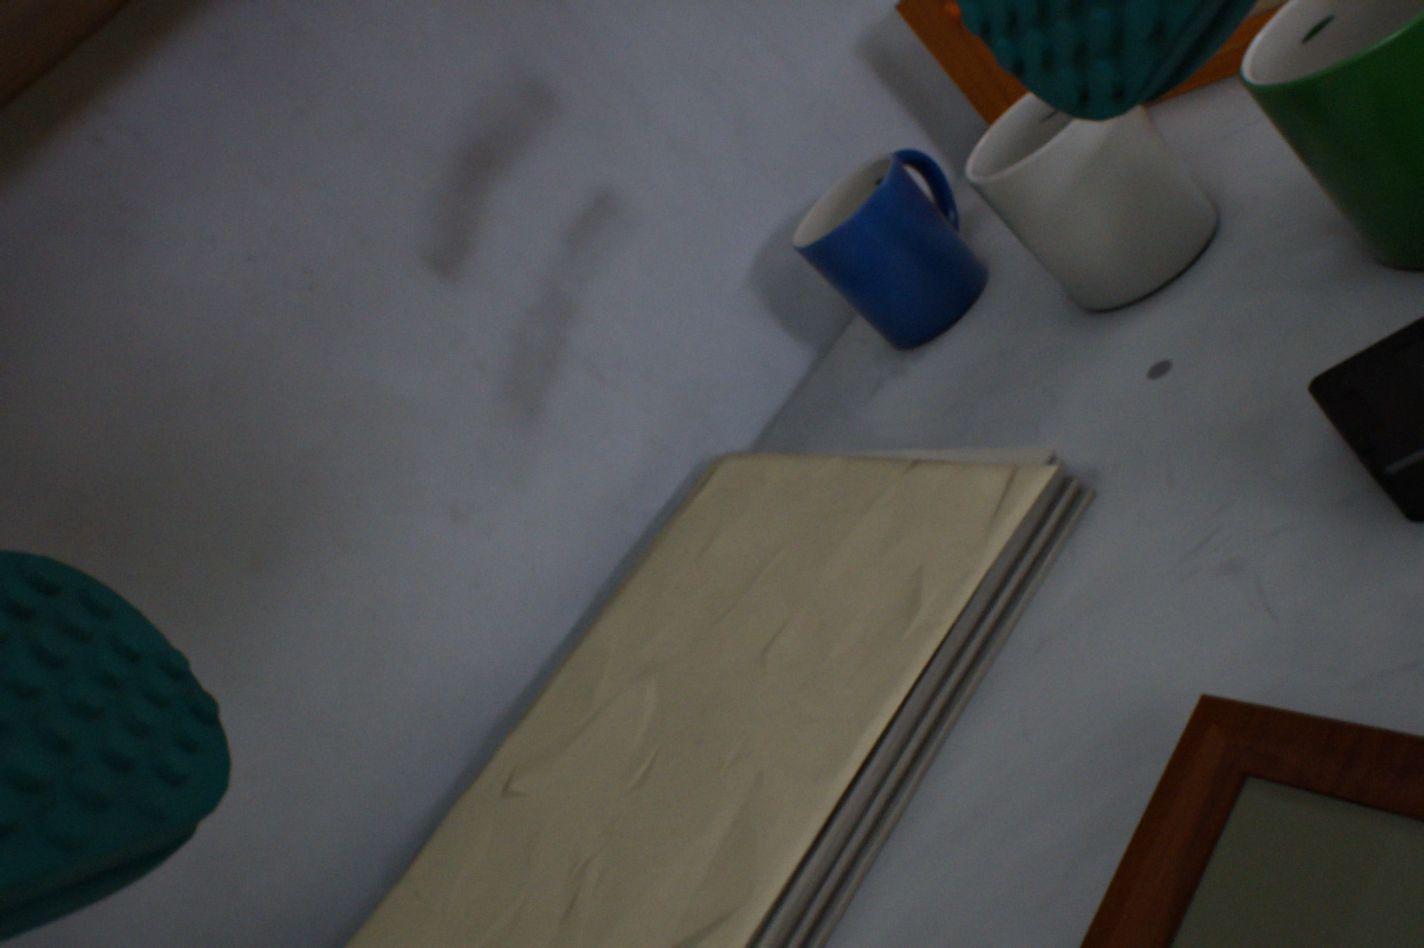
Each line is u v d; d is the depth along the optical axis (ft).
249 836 2.081
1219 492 1.350
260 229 2.082
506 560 2.290
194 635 2.037
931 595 1.453
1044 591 1.449
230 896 2.069
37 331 1.930
